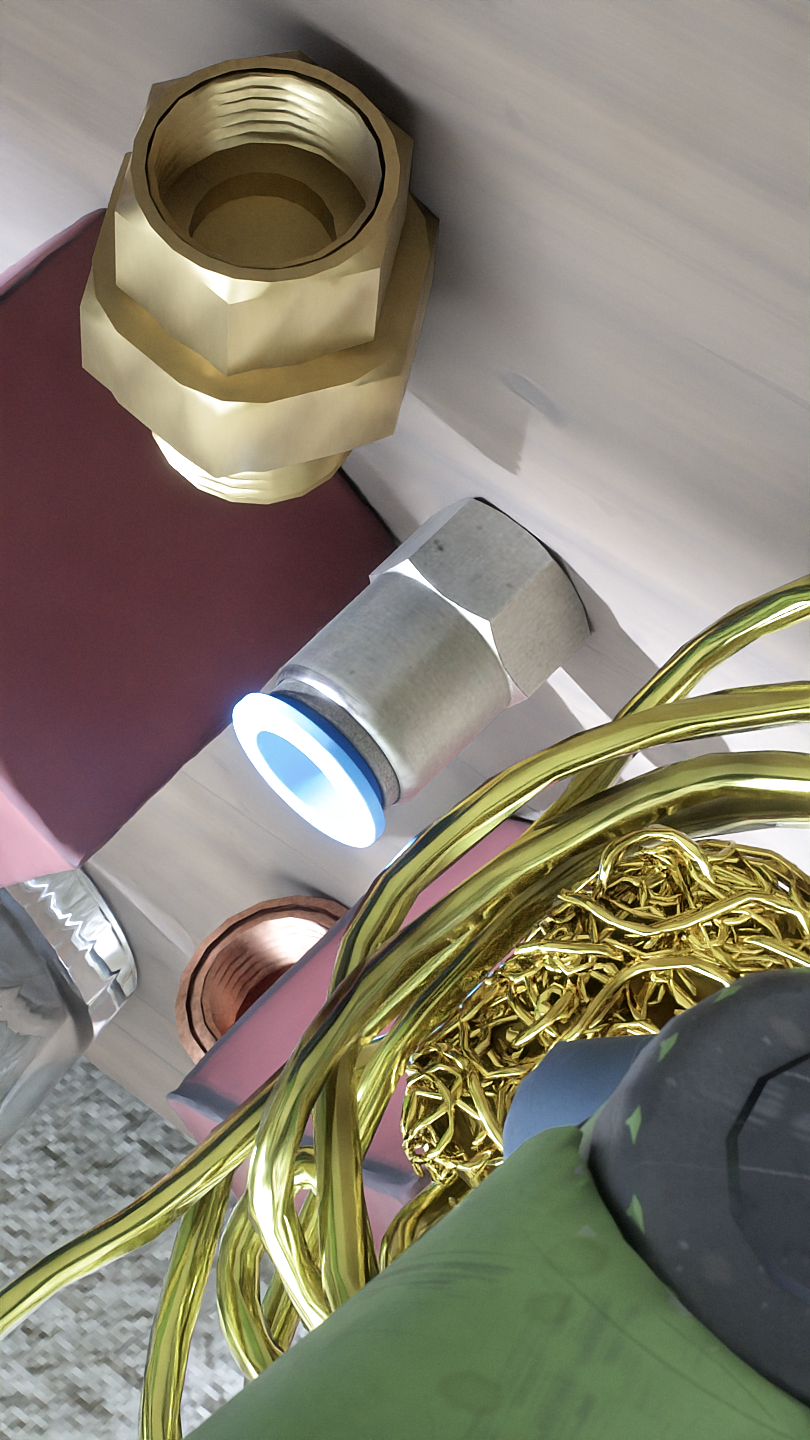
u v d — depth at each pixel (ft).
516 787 1.101
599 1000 1.078
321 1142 1.061
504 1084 1.074
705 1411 0.506
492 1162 1.067
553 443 1.253
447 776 1.519
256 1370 1.099
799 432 1.135
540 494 1.285
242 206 1.195
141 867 1.884
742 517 1.196
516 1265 0.525
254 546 1.368
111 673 1.344
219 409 1.166
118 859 1.901
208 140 1.179
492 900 1.073
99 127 1.329
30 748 1.330
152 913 1.924
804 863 1.341
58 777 1.334
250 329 1.144
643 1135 0.535
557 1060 0.815
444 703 1.293
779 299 1.091
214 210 1.194
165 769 1.351
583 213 1.135
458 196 1.182
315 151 1.187
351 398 1.180
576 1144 0.548
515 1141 0.813
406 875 1.093
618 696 1.353
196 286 1.135
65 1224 2.241
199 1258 1.097
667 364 1.162
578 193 1.129
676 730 1.109
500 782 1.102
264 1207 1.047
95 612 1.343
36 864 1.365
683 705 1.111
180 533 1.358
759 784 1.081
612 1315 0.514
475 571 1.303
